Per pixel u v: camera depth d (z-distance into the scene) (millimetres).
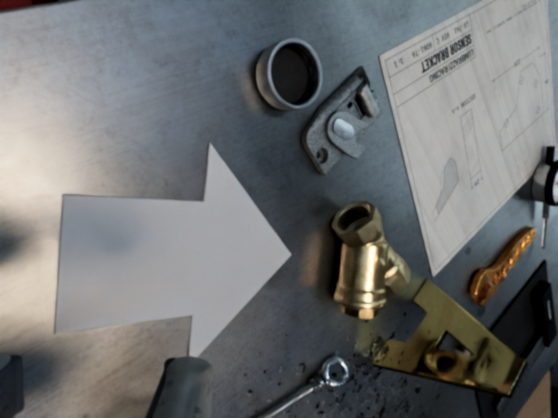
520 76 402
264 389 265
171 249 208
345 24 255
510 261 448
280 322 264
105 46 175
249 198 231
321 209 269
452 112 341
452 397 430
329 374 289
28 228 170
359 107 273
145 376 213
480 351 289
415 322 362
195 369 96
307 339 282
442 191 352
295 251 261
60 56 166
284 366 273
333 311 293
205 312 227
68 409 192
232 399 251
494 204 413
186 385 90
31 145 165
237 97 218
